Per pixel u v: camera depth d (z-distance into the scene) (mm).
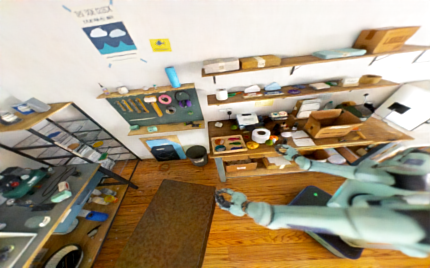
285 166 1727
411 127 1376
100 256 1397
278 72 1272
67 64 1136
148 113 1565
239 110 1626
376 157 1692
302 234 1356
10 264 803
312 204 1352
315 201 1370
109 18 918
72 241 1332
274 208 487
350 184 810
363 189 781
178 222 1216
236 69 1041
